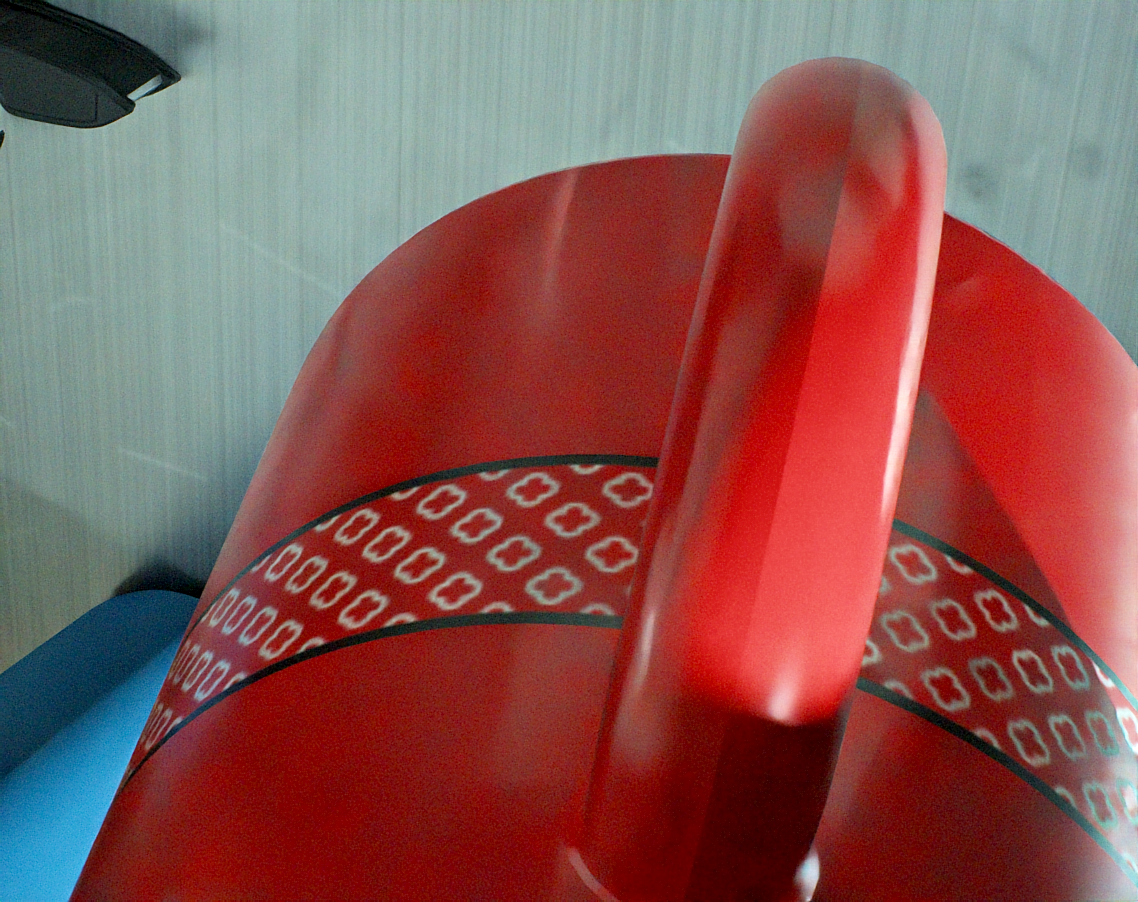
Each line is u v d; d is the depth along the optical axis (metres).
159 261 0.395
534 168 0.356
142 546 0.427
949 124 0.324
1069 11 0.310
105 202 0.394
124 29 0.376
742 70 0.334
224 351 0.398
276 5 0.362
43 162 0.396
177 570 0.426
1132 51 0.309
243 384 0.399
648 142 0.345
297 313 0.387
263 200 0.380
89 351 0.411
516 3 0.344
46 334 0.413
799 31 0.327
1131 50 0.309
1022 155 0.322
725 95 0.337
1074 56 0.313
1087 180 0.319
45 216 0.401
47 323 0.412
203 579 0.424
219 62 0.371
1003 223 0.327
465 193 0.363
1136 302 0.324
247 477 0.408
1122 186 0.318
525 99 0.351
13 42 0.370
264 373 0.396
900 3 0.319
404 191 0.368
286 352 0.392
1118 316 0.326
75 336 0.411
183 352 0.402
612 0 0.337
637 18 0.337
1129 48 0.309
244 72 0.370
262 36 0.366
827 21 0.325
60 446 0.424
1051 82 0.315
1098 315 0.328
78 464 0.424
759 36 0.330
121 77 0.370
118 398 0.413
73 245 0.401
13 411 0.425
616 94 0.344
